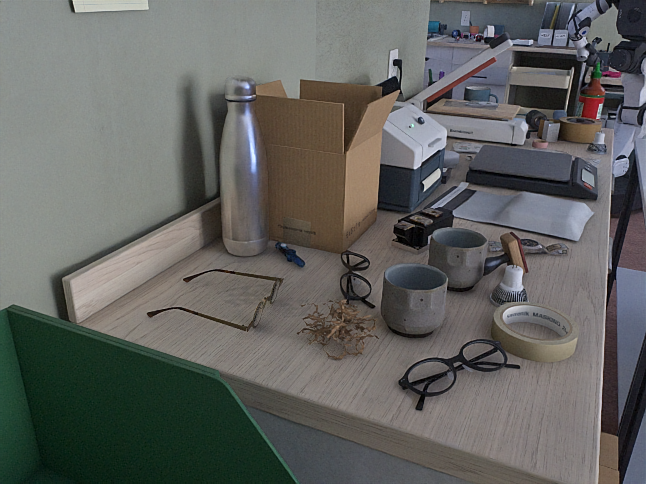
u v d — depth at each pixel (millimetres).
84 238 740
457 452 538
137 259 786
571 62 4745
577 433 555
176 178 886
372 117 865
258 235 879
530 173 1194
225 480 554
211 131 945
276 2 1050
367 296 773
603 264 899
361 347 679
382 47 1587
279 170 900
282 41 1096
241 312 744
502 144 1573
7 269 646
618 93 4029
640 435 1534
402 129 1058
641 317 2089
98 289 730
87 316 721
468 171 1242
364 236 978
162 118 831
